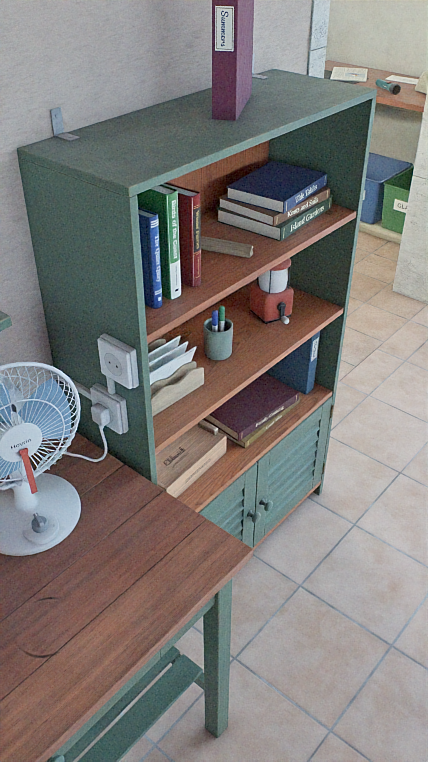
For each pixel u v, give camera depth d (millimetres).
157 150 1228
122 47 1336
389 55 3946
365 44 4009
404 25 3805
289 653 1916
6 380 1235
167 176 1148
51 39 1207
